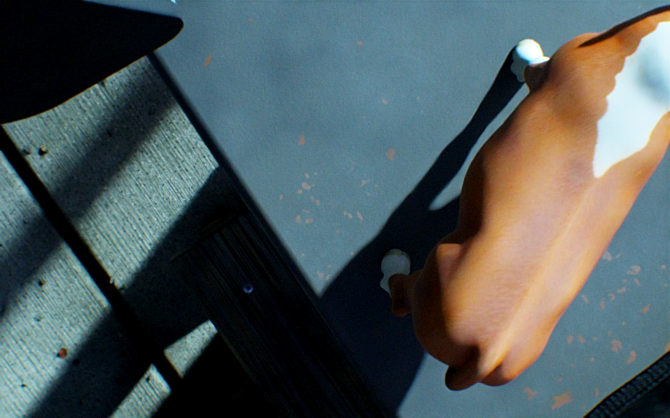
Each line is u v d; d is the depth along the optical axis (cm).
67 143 84.4
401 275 28.7
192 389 88.0
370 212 30.0
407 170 30.1
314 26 29.2
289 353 59.6
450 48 30.0
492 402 31.2
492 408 31.2
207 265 58.3
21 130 83.7
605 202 23.9
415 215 30.3
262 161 29.3
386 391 30.6
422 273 25.5
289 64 29.2
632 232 31.5
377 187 30.0
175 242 86.6
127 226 85.8
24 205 84.2
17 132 83.6
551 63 25.2
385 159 29.9
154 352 88.3
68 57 8.1
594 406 31.8
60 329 85.6
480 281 23.8
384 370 30.5
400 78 29.8
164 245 86.5
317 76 29.4
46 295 85.2
